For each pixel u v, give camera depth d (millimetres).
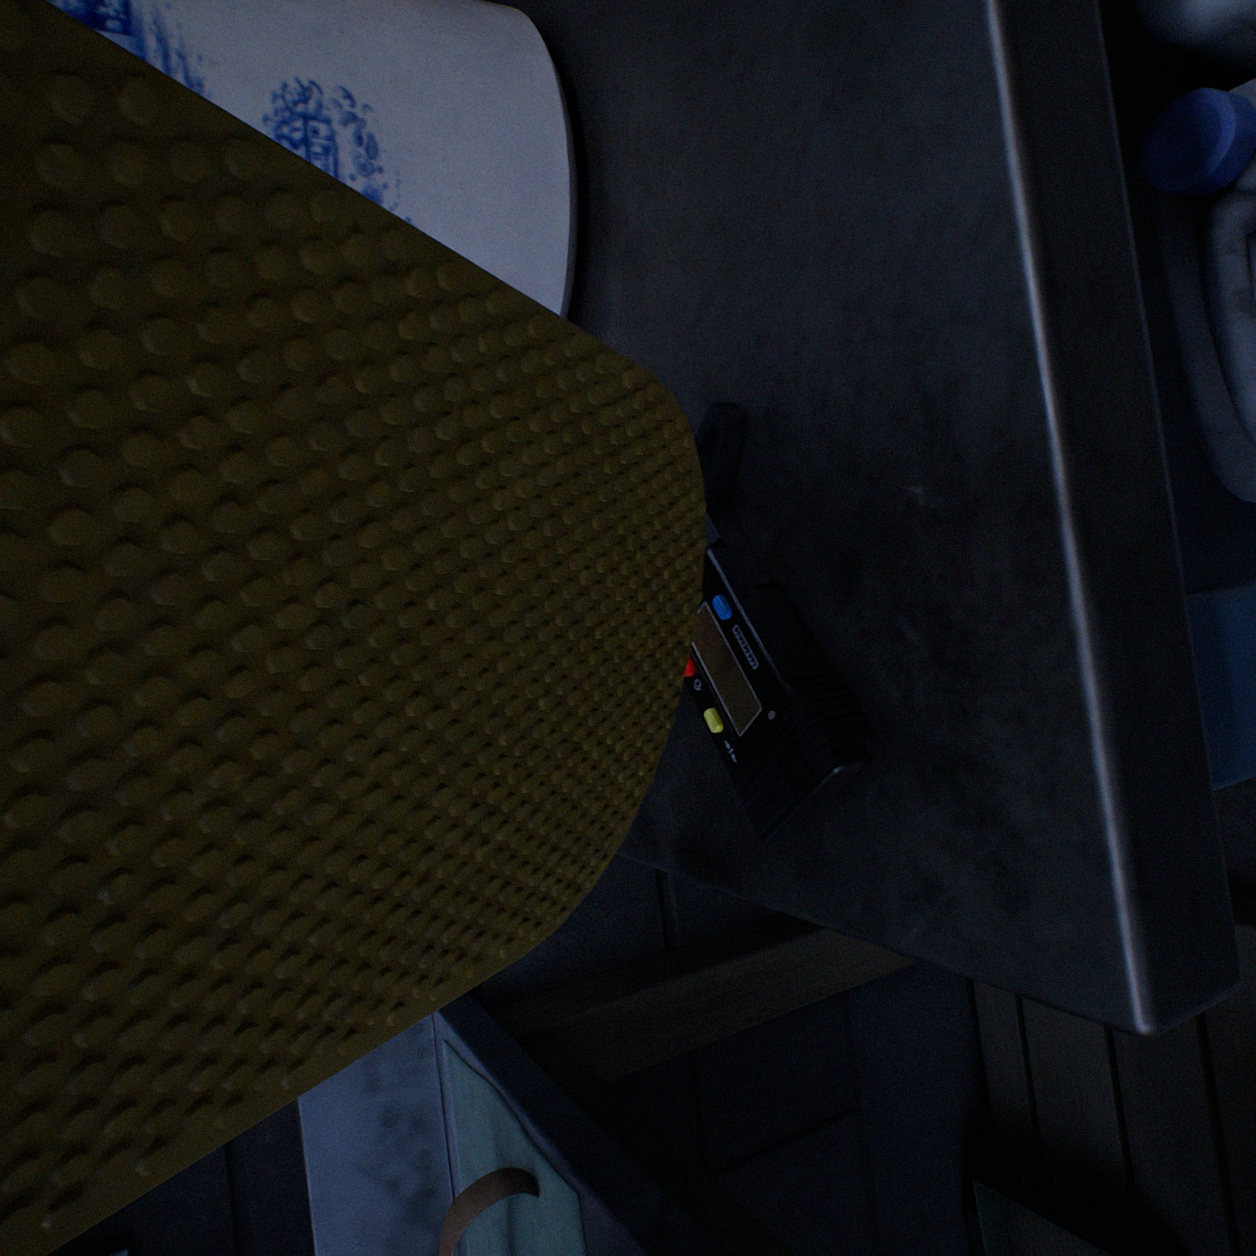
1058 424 146
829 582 198
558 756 136
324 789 92
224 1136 91
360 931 103
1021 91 148
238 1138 678
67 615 64
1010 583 156
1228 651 204
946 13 156
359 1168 688
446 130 255
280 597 81
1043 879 155
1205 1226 792
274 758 85
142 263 63
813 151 189
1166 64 748
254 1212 673
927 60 161
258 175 69
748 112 208
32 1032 68
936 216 162
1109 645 145
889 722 185
